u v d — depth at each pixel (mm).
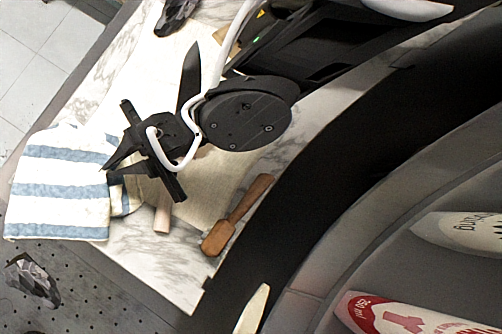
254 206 523
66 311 501
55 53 1589
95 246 513
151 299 506
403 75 572
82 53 1587
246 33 547
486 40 579
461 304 437
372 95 569
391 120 560
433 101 565
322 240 447
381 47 322
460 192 459
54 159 522
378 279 439
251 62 353
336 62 367
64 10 1639
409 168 464
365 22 318
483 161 431
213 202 524
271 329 425
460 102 563
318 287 435
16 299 505
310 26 325
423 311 396
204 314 502
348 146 553
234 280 511
